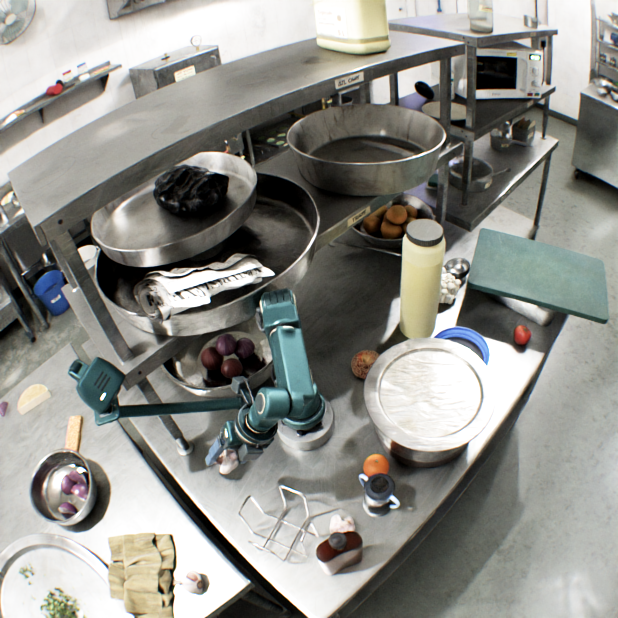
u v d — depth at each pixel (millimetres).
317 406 1013
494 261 1296
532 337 1220
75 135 815
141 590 738
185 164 1052
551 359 2155
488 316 1301
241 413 696
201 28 3122
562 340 2232
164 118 756
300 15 3736
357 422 1102
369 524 904
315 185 1181
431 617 1341
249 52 3605
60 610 668
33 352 2603
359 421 1103
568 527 1487
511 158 2026
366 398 965
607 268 2600
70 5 2157
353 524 884
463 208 1721
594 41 3592
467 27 1345
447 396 949
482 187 1779
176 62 2630
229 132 717
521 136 2093
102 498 944
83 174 628
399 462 1008
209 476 1027
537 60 1576
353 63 895
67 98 2625
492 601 1334
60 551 821
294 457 1049
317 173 1128
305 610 766
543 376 2088
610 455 1679
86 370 696
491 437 1018
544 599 1270
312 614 758
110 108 2957
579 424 1846
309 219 1059
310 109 4520
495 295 1327
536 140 2191
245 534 911
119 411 799
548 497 1620
